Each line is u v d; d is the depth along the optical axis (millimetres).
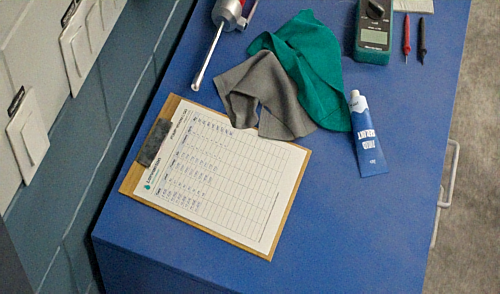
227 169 1324
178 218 1270
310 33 1474
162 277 1266
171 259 1231
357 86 1441
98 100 1205
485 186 2407
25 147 976
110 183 1352
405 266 1229
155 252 1237
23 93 945
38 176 1051
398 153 1354
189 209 1277
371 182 1319
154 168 1323
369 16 1488
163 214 1278
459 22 1539
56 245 1173
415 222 1275
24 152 979
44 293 1171
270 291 1201
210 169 1323
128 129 1381
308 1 1567
